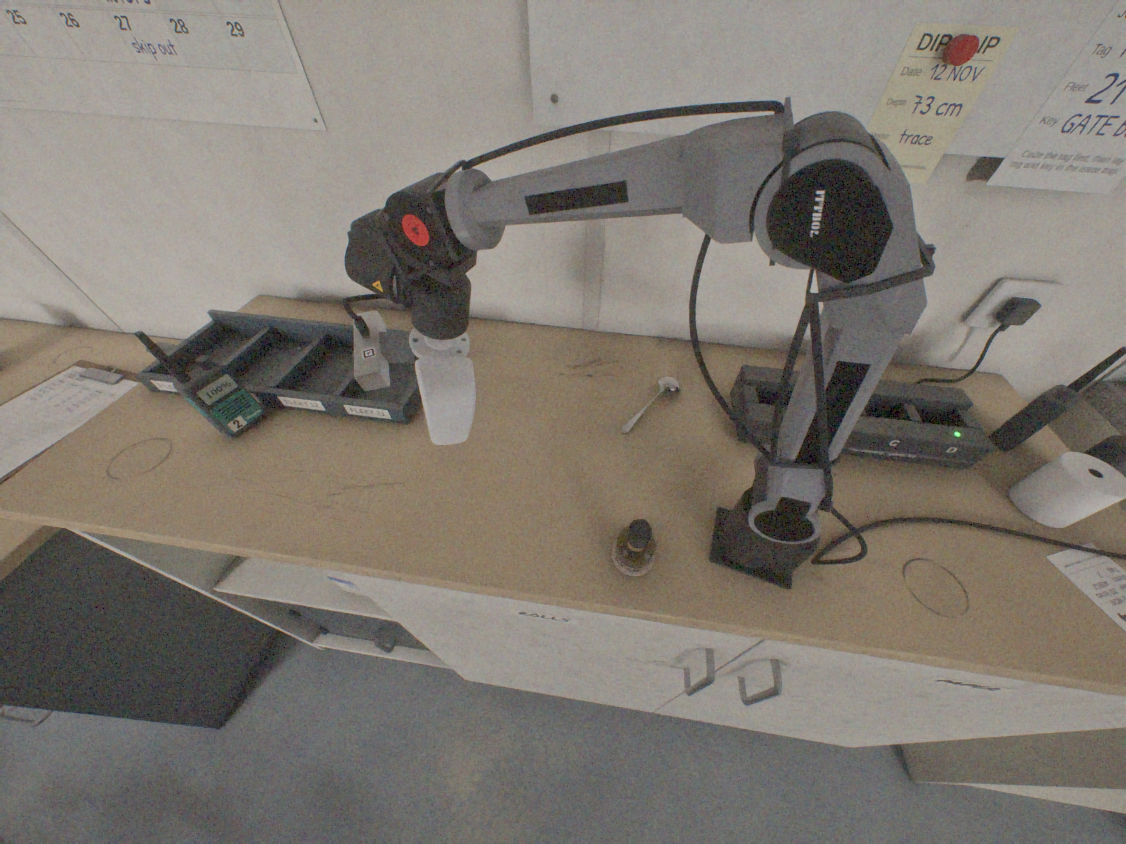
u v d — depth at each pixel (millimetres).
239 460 550
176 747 1007
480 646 698
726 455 583
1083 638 427
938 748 944
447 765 1000
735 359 739
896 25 419
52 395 832
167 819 921
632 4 434
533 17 453
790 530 371
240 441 573
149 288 875
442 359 402
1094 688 407
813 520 351
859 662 457
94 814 923
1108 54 413
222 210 712
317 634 1116
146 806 934
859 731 802
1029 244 574
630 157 226
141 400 622
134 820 918
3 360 908
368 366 382
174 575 716
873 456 578
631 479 549
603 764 1010
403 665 1144
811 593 450
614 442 593
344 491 522
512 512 508
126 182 698
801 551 414
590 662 668
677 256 659
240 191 681
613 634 516
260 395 602
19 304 974
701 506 523
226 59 543
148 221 750
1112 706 447
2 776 961
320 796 955
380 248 340
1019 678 417
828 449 309
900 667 449
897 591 455
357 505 509
